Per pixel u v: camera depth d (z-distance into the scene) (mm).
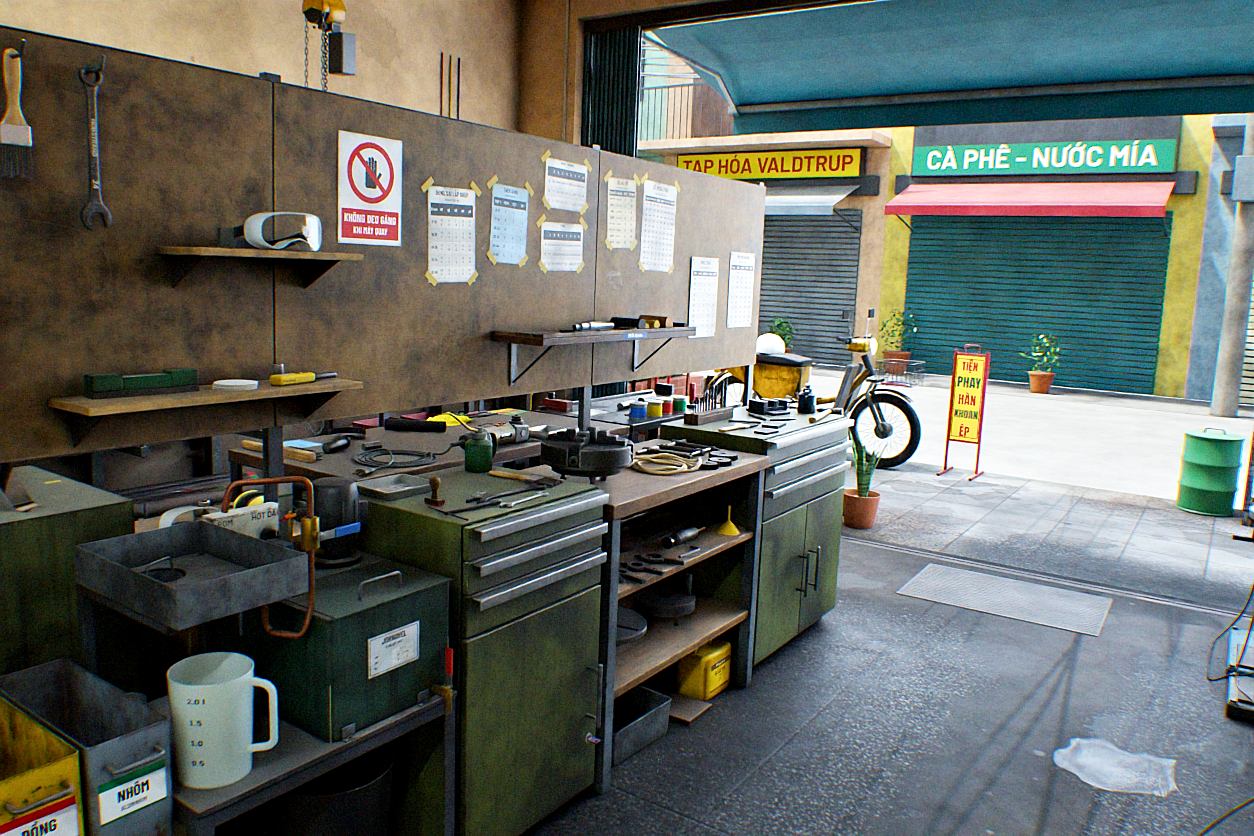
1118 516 5762
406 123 2233
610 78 5607
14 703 1500
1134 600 4186
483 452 2428
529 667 2152
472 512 2038
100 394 1640
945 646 3584
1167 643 3675
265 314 1975
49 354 1621
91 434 1698
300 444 2707
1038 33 4971
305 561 1647
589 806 2418
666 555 2787
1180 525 5586
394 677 1816
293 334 2039
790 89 6359
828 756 2719
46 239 1594
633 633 2655
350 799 1828
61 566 1724
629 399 3953
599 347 2992
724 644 3137
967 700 3117
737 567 3216
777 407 3718
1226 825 2398
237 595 1539
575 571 2219
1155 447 8463
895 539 5070
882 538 5081
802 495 3407
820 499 3553
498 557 2002
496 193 2517
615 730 2829
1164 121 12176
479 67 5605
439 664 1918
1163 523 5622
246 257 1922
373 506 2091
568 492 2257
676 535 2882
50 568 1708
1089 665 3438
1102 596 4229
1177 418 10533
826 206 13901
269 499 2045
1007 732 2897
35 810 1306
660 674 3245
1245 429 9860
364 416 5184
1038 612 3980
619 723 2875
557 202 2735
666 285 3282
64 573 1730
